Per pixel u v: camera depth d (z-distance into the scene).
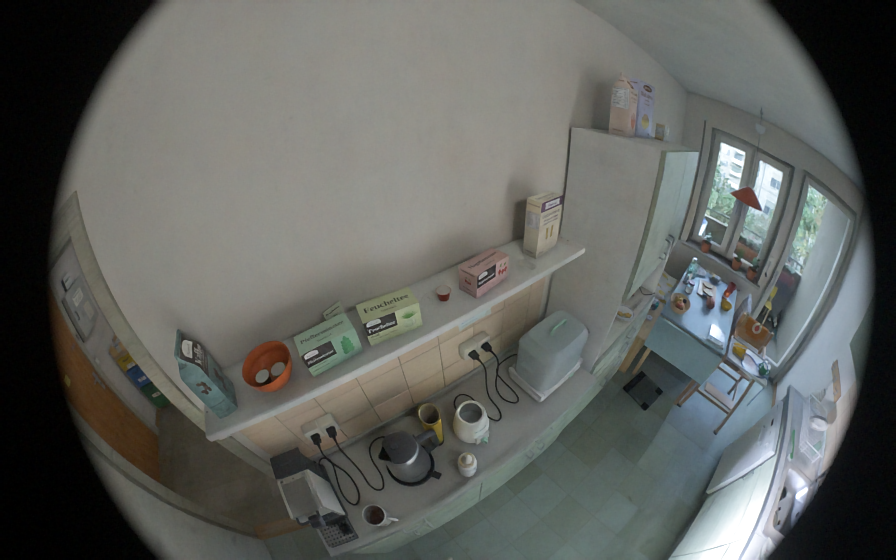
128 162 0.183
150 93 0.155
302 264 0.543
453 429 0.982
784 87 0.295
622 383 2.005
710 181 1.838
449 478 0.814
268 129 0.372
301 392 0.468
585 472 1.448
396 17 0.382
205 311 0.423
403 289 0.617
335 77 0.396
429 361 0.966
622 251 0.868
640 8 0.446
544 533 1.135
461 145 0.646
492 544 1.110
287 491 0.552
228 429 0.367
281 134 0.393
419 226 0.690
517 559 1.005
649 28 0.588
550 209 0.776
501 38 0.534
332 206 0.530
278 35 0.277
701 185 1.895
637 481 1.292
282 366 0.483
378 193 0.581
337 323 0.532
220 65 0.239
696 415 1.574
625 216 0.809
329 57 0.365
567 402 1.044
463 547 1.102
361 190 0.554
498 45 0.543
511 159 0.764
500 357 1.266
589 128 0.872
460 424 0.875
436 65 0.496
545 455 1.604
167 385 0.372
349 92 0.430
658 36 0.632
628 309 1.420
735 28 0.224
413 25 0.412
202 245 0.375
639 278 0.924
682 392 1.638
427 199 0.666
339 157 0.489
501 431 0.965
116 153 0.148
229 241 0.414
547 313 1.326
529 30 0.558
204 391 0.340
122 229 0.219
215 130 0.302
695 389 1.572
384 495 0.748
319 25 0.312
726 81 0.744
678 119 1.609
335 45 0.356
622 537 0.976
